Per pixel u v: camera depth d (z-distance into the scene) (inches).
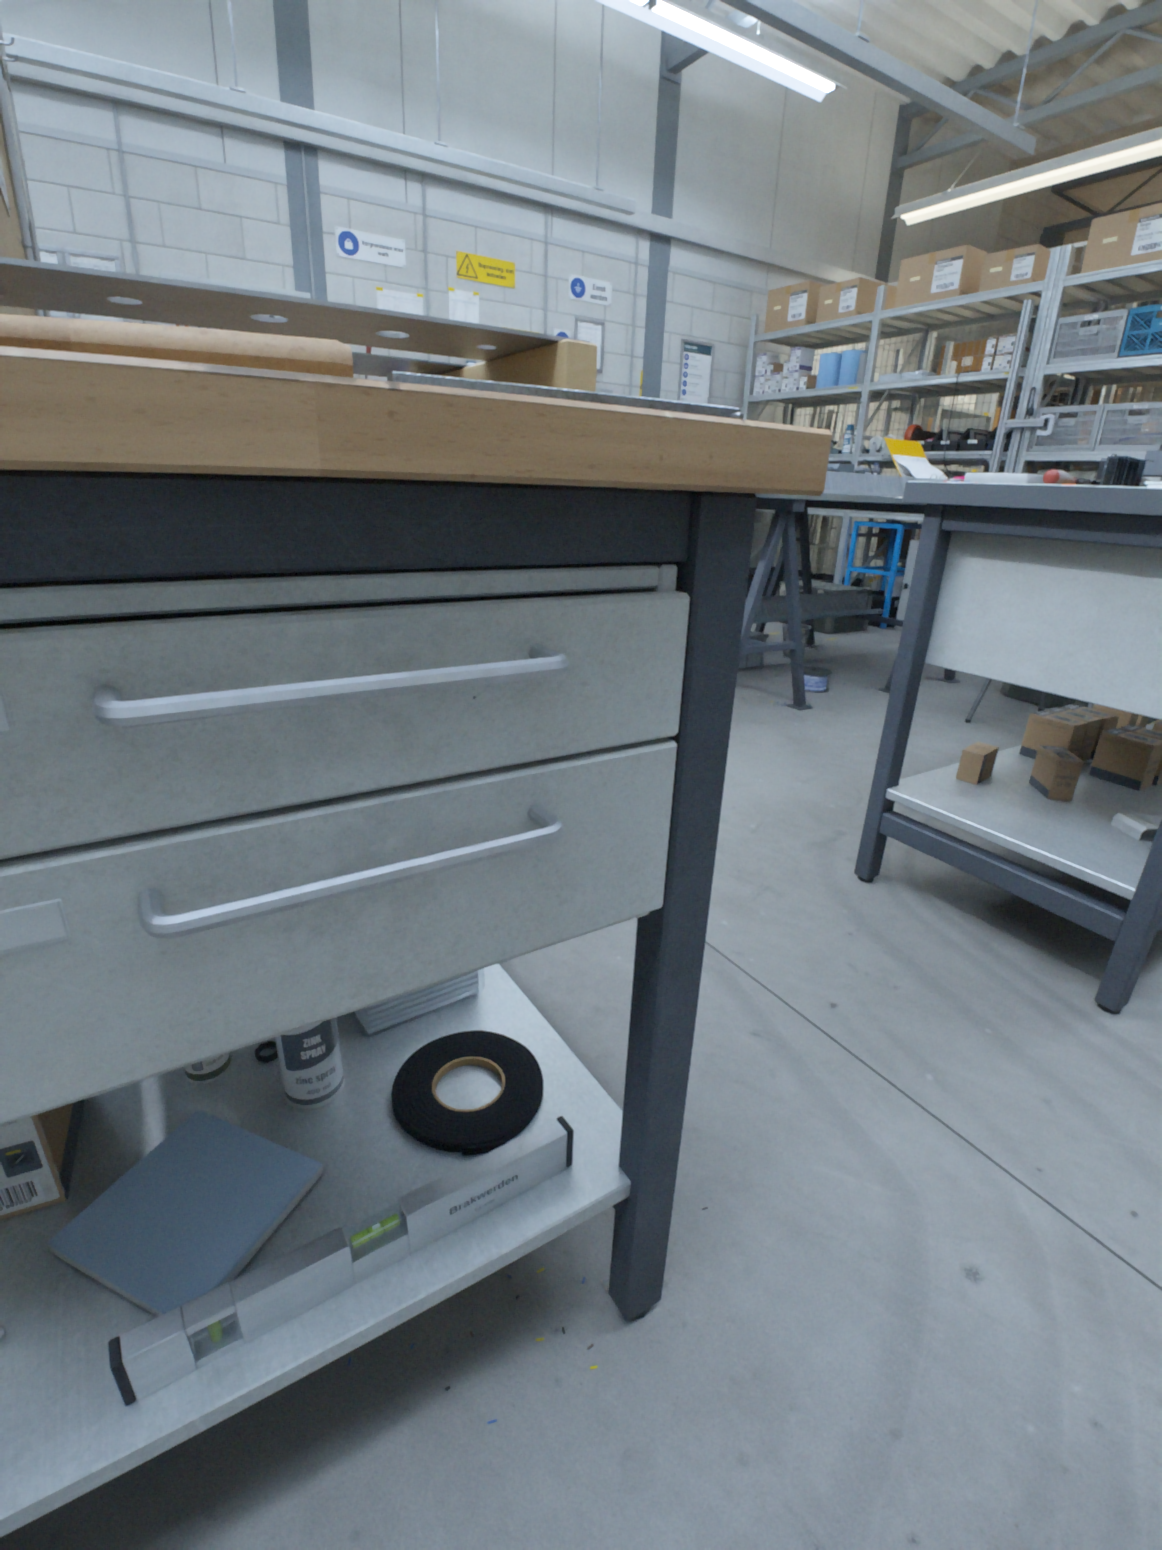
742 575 19.72
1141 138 166.61
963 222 259.87
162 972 14.64
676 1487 25.68
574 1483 25.70
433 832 16.98
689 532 18.83
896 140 231.52
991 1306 32.00
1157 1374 29.36
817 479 18.16
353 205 159.88
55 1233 24.97
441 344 22.88
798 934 59.62
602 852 20.12
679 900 22.88
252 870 14.95
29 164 130.13
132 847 13.58
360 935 16.86
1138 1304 32.10
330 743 14.94
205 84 124.51
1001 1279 33.16
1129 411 152.30
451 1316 31.03
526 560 16.56
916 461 142.33
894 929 60.75
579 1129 30.23
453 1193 25.14
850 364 197.30
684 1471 26.14
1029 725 72.82
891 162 233.78
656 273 203.51
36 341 11.42
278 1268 22.37
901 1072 45.45
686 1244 34.49
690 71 189.21
